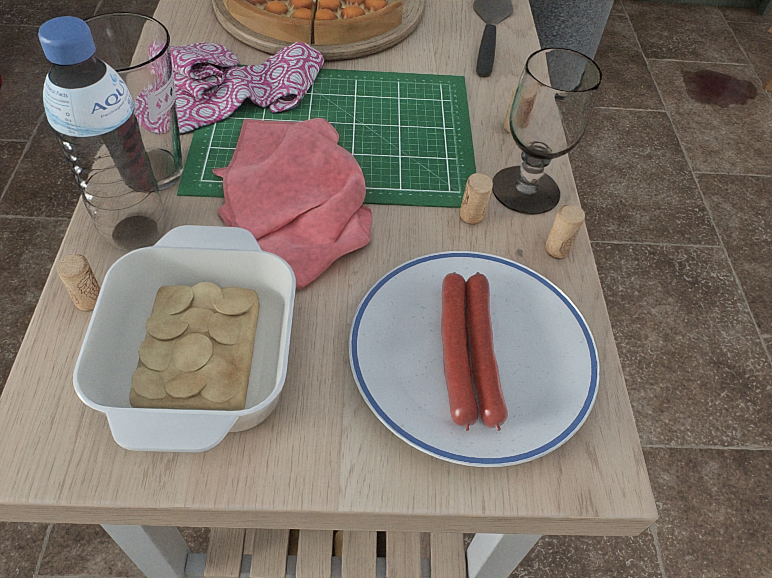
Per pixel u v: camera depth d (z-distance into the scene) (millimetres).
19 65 2183
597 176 2009
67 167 1902
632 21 2577
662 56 2437
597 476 492
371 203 651
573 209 593
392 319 555
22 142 1955
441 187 669
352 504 469
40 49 2244
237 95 711
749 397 1561
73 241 601
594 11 1966
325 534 863
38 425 491
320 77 771
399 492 476
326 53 783
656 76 2355
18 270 1666
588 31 2020
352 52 790
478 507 472
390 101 750
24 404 501
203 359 492
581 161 2047
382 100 751
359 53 795
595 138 2120
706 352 1633
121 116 490
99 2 2443
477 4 886
